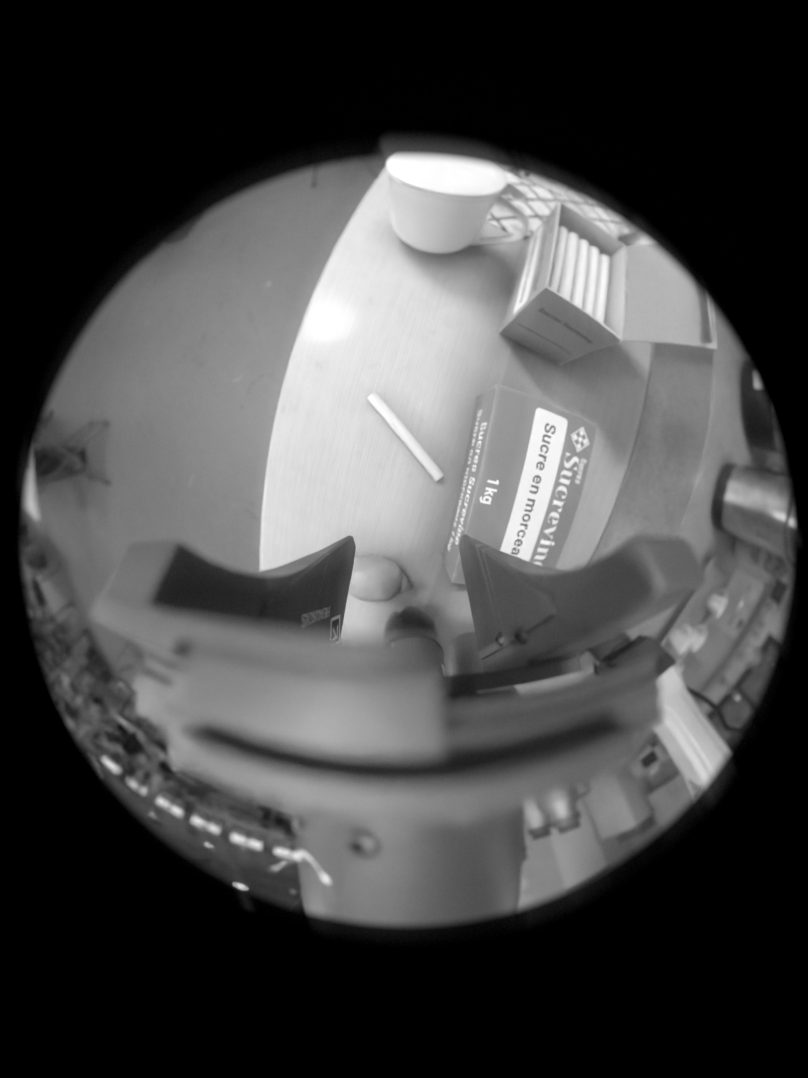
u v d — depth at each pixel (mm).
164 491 1042
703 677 1035
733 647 825
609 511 249
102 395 701
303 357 179
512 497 185
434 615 290
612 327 107
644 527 260
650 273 56
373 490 232
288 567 78
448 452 221
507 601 78
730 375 144
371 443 215
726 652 884
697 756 70
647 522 257
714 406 179
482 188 51
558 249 85
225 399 905
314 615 83
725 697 857
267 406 946
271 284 687
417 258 142
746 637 755
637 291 74
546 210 92
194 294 611
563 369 188
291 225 521
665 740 121
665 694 146
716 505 238
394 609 284
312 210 485
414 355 185
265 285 684
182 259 453
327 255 651
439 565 265
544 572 62
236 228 448
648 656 191
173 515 1103
